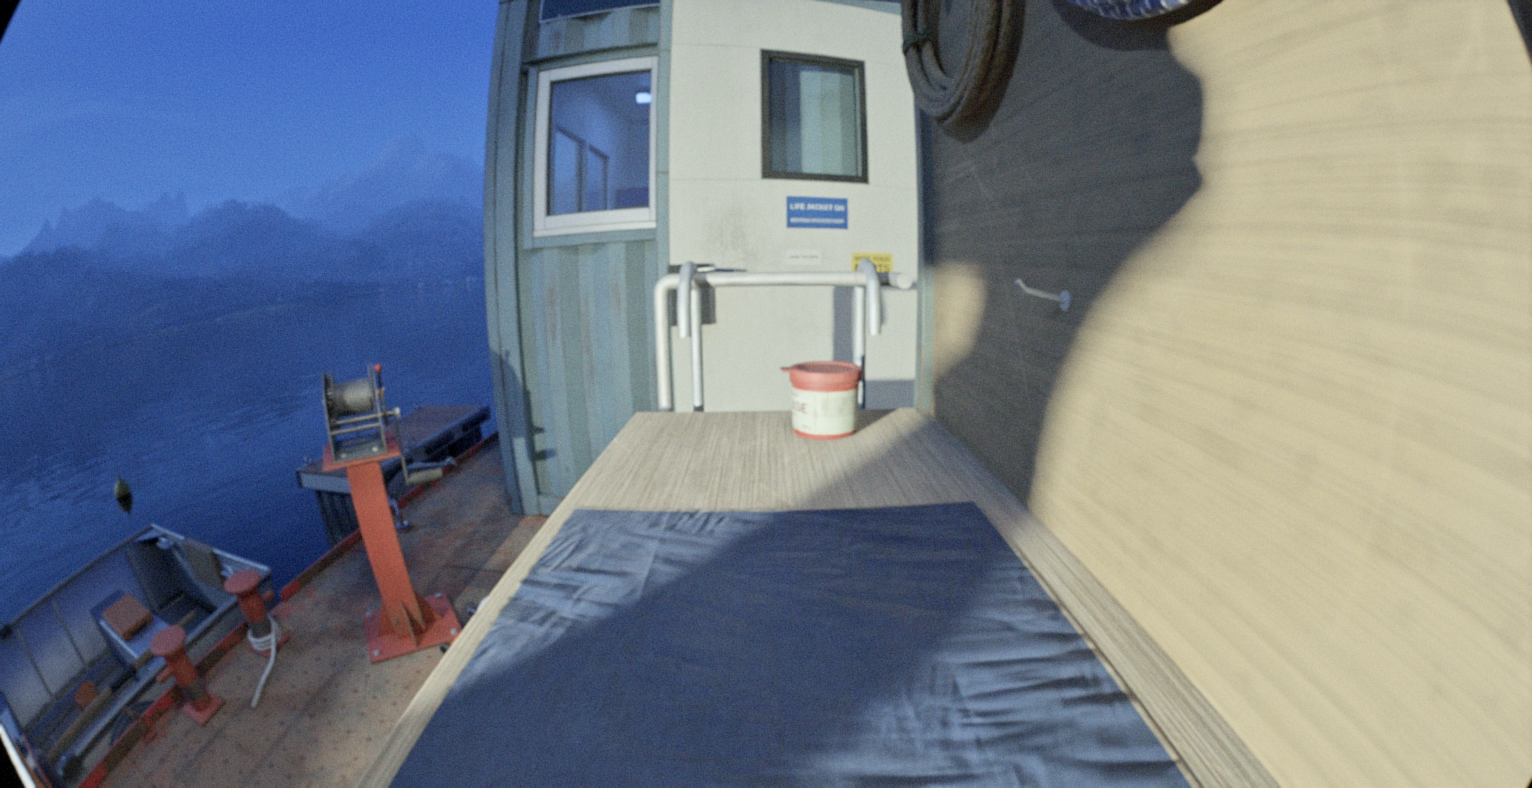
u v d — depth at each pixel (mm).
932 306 845
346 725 914
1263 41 158
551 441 2242
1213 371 253
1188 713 214
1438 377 91
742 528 501
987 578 397
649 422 851
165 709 588
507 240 2036
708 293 1720
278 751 722
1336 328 154
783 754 239
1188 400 277
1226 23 181
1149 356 319
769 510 539
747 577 417
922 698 275
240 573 1069
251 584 1038
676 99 1596
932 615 357
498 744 225
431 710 238
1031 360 512
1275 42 150
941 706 267
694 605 377
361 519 1220
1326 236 153
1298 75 143
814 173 1770
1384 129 99
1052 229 450
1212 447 253
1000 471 591
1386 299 120
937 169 776
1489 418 61
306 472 2829
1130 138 309
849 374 740
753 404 1879
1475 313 68
